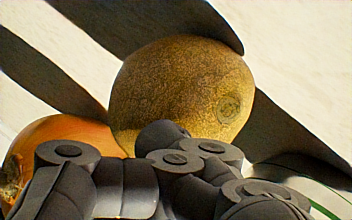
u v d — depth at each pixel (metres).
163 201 0.255
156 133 0.288
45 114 0.557
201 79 0.319
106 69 0.435
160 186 0.255
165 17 0.353
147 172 0.254
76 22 0.411
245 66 0.329
